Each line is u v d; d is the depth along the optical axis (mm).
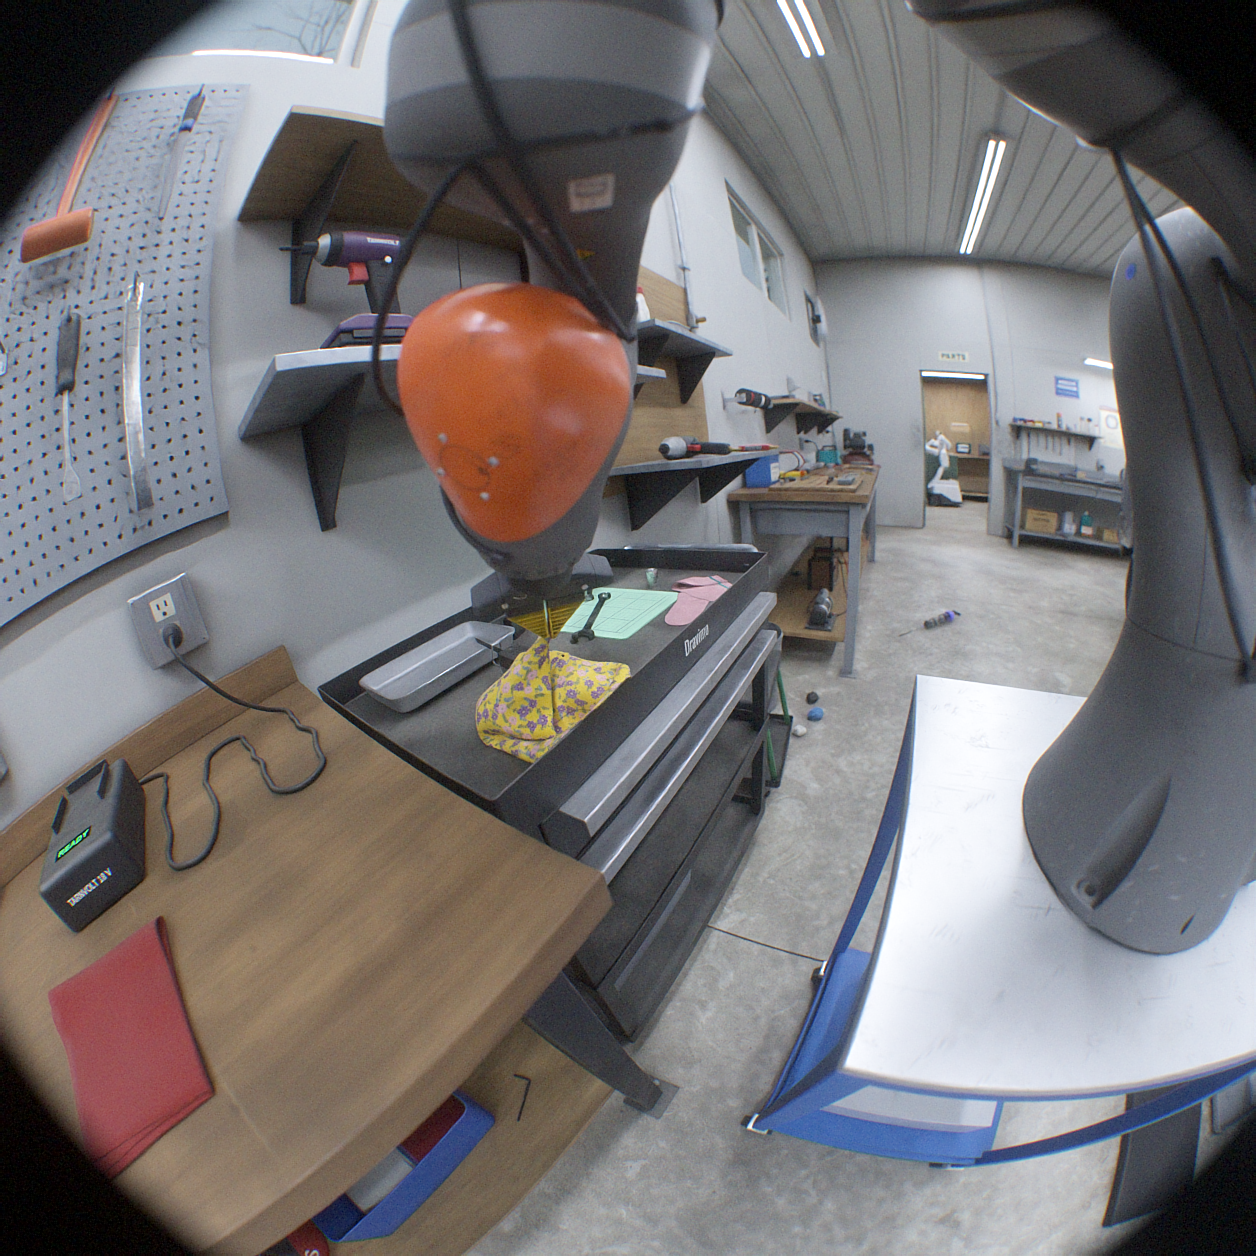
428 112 59
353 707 582
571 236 162
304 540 536
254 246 296
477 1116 373
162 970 99
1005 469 3961
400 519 686
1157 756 127
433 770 365
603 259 192
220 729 406
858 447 4400
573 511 260
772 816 1336
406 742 487
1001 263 2778
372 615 663
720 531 1952
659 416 1358
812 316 3686
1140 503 143
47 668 171
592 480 248
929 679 435
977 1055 108
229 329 329
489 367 158
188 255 202
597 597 903
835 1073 139
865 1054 134
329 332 477
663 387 1357
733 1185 360
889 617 2603
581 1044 298
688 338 1128
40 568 149
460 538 809
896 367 4169
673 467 1032
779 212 2726
